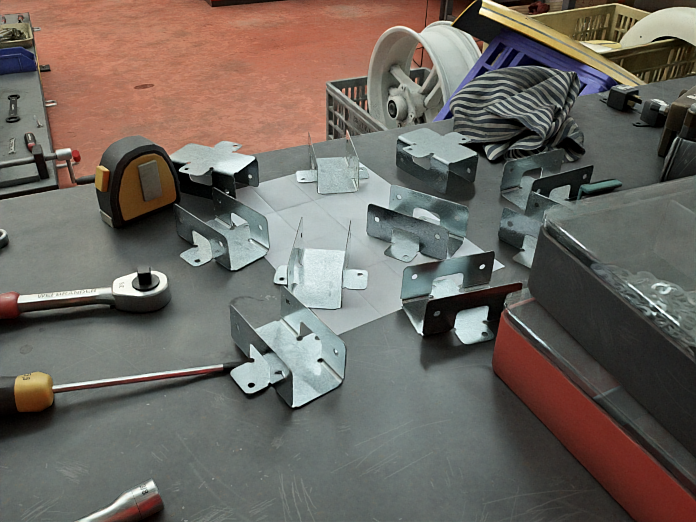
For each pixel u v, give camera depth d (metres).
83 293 0.472
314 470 0.365
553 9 3.639
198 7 4.609
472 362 0.439
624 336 0.331
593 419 0.349
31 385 0.385
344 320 0.473
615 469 0.343
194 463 0.368
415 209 0.607
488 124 0.722
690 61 1.957
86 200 0.613
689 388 0.297
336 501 0.349
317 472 0.364
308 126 2.878
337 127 2.130
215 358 0.439
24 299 0.464
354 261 0.536
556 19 2.112
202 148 0.631
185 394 0.411
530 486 0.358
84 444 0.377
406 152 0.632
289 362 0.433
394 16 4.475
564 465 0.370
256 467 0.366
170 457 0.371
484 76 0.755
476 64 1.405
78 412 0.397
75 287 0.501
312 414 0.399
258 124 2.888
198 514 0.341
